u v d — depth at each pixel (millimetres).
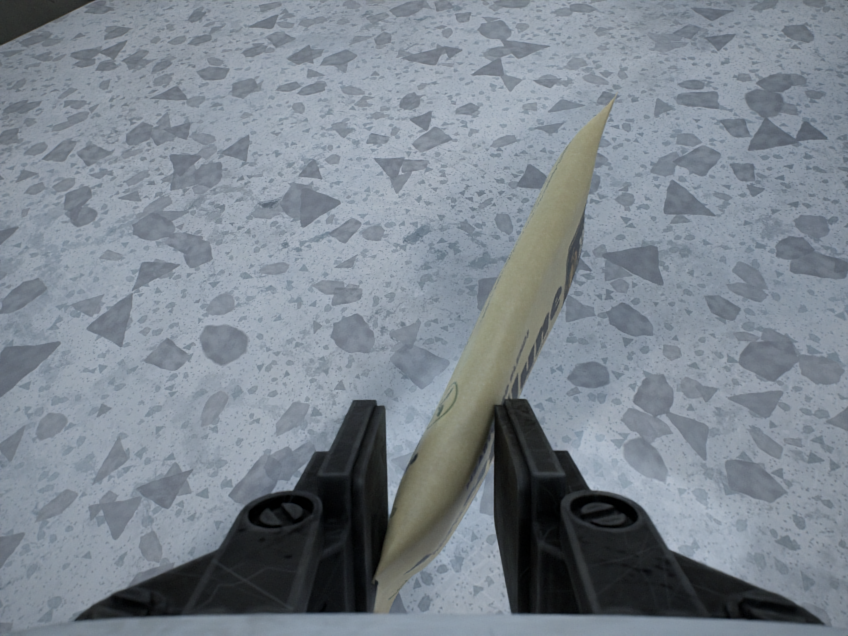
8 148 496
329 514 85
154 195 438
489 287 350
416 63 524
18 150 493
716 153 407
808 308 319
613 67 488
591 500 83
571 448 281
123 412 319
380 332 337
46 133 506
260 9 624
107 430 313
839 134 407
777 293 327
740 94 447
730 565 243
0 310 377
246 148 466
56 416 321
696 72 472
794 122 420
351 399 310
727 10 528
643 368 305
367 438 102
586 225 375
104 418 318
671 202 381
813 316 316
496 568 250
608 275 347
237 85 529
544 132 442
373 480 99
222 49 575
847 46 473
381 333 336
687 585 62
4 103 545
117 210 431
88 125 509
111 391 328
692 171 398
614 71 485
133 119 508
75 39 617
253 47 572
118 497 288
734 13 523
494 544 257
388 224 394
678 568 65
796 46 480
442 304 345
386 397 309
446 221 390
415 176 424
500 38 537
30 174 470
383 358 325
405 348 328
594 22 539
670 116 439
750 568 242
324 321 346
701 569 73
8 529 283
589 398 297
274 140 469
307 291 362
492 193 404
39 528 282
